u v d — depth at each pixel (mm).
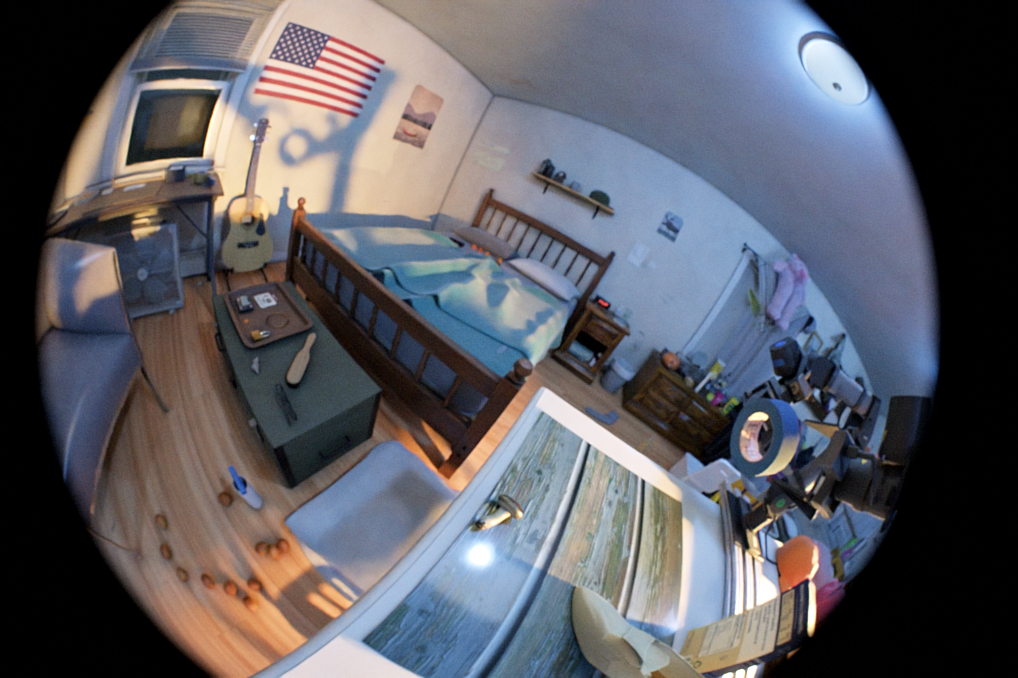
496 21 894
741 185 1224
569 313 2109
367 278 916
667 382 1841
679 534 287
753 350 1645
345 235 1322
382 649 81
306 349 752
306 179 1480
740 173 1104
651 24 451
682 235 1903
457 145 2535
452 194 2925
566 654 104
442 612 137
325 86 1062
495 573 193
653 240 2056
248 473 560
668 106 1042
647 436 1845
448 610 141
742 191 1283
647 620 137
